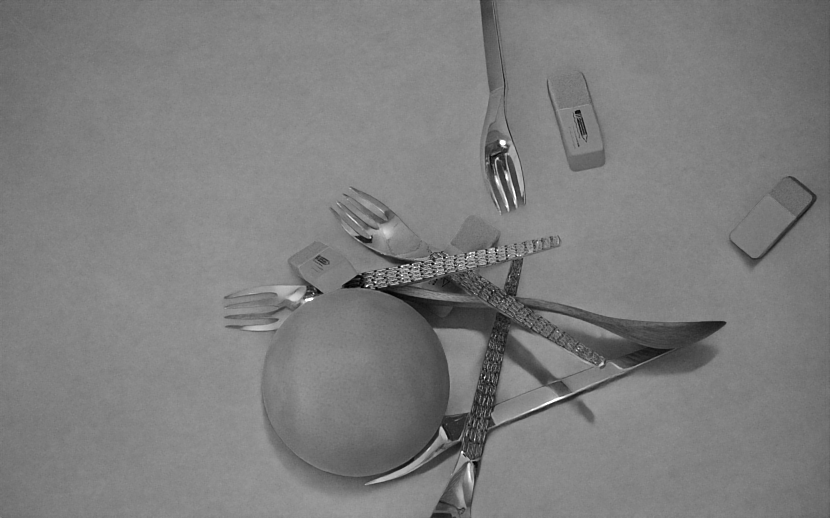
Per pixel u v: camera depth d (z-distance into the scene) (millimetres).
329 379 920
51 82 1073
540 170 1044
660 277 1017
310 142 1054
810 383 991
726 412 985
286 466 978
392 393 923
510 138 1030
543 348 1002
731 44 1075
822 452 975
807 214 1031
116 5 1094
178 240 1031
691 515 963
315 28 1084
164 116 1063
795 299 1010
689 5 1086
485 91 1065
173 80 1072
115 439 985
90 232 1034
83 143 1057
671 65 1070
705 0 1088
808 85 1064
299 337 936
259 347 1005
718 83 1065
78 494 973
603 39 1078
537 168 1045
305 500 970
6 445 985
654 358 991
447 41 1079
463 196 1039
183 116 1062
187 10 1091
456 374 997
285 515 967
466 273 988
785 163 1044
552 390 985
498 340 992
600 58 1073
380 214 1035
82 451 983
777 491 967
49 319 1014
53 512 969
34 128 1061
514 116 1058
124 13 1091
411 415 932
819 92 1062
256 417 989
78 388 997
